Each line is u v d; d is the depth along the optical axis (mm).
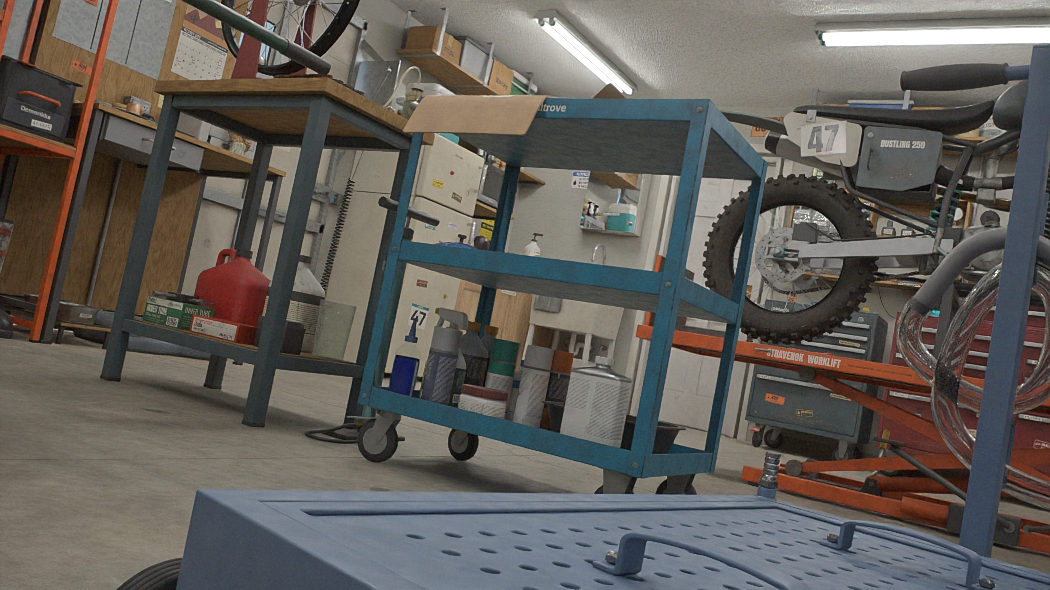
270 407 2561
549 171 6896
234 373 3441
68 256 3148
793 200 3349
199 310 2439
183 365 3350
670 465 1683
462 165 5295
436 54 5339
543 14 5097
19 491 1116
